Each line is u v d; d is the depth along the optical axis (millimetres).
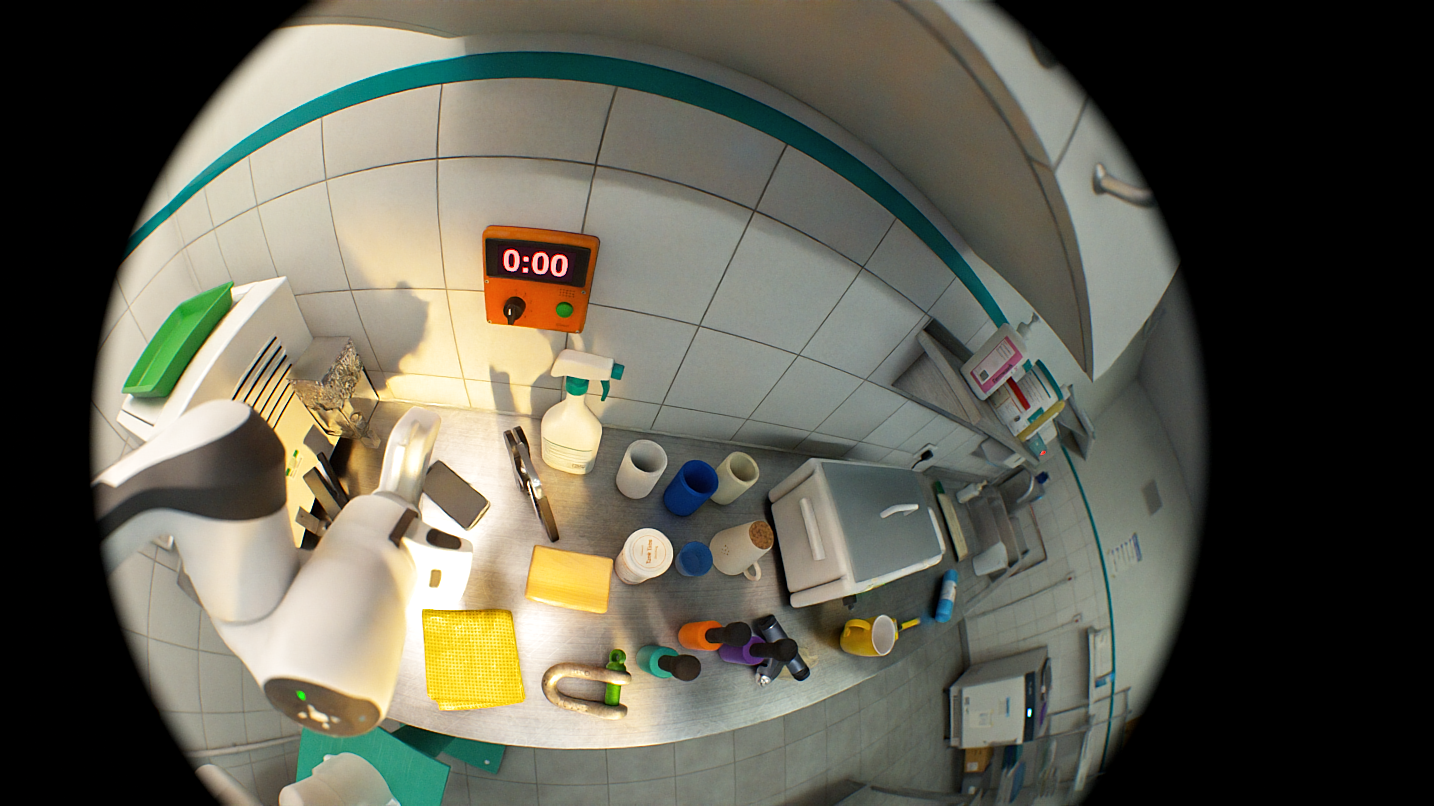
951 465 983
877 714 1167
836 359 526
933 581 699
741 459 616
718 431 718
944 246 292
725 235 344
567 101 191
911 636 574
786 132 218
